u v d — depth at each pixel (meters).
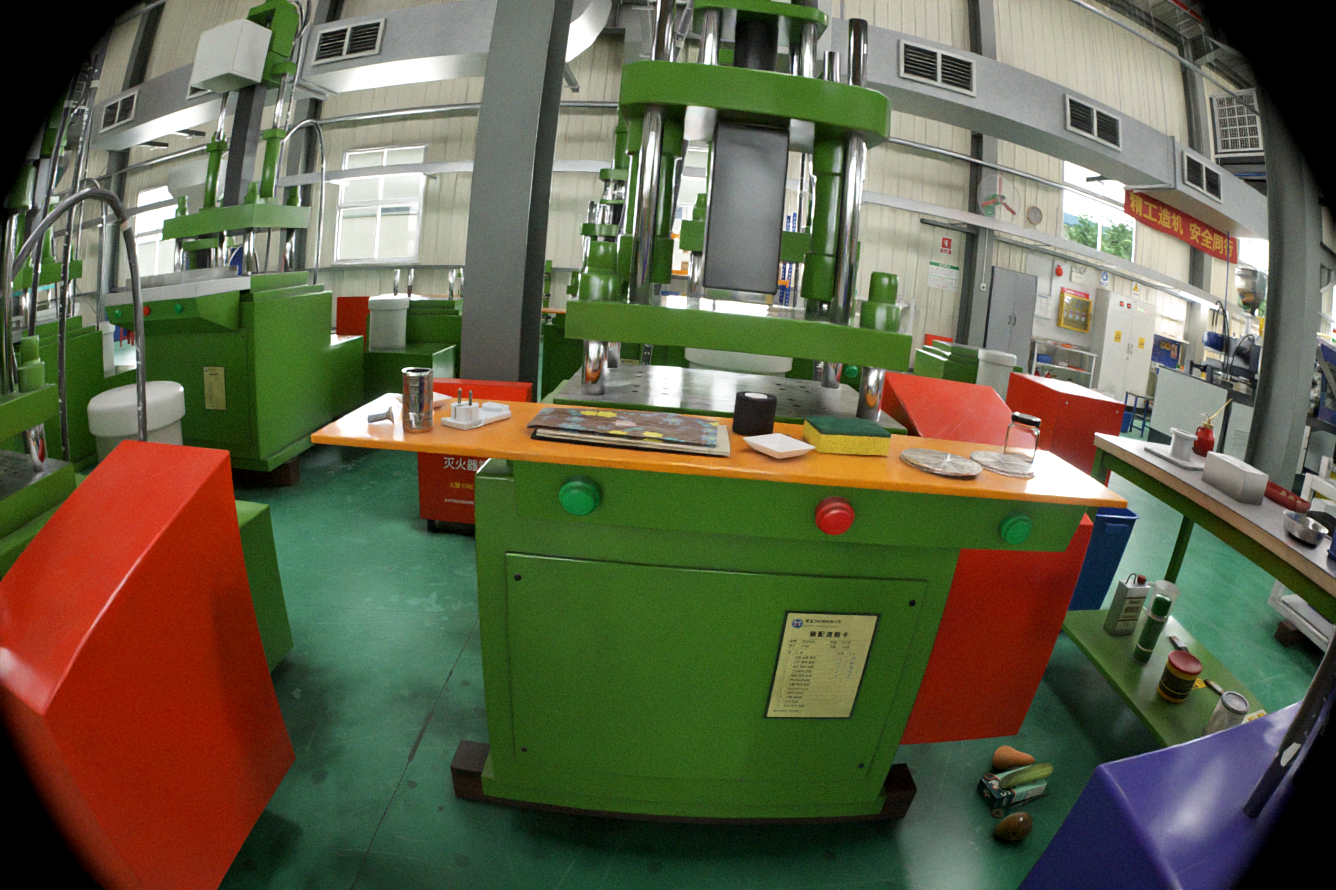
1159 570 2.692
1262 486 1.070
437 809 1.219
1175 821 0.301
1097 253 7.925
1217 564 2.771
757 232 1.053
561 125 8.222
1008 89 3.828
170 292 2.093
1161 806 0.321
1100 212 8.294
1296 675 1.565
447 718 1.531
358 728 1.422
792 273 8.833
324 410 3.333
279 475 2.904
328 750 1.317
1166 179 3.919
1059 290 8.705
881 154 8.260
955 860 1.131
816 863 1.161
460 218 8.622
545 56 2.310
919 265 8.737
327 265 8.789
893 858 1.160
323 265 8.787
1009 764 1.386
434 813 1.205
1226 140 4.187
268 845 0.976
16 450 2.165
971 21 7.400
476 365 2.716
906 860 1.150
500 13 2.236
